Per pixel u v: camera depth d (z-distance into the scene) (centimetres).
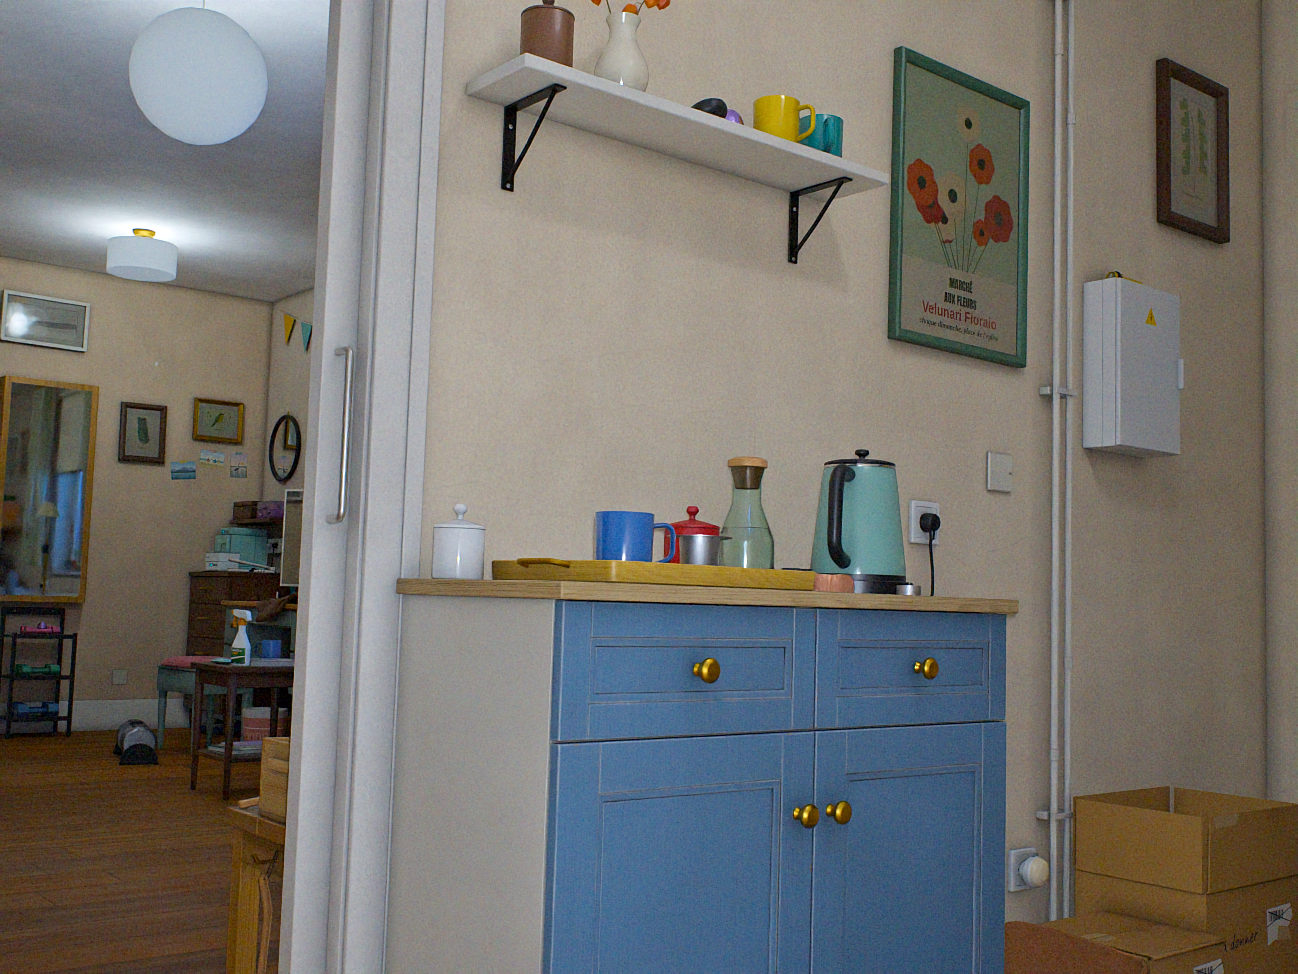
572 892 162.7
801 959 186.2
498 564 192.3
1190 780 328.2
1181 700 327.3
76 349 779.0
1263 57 367.7
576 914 162.9
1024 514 291.0
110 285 796.0
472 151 207.0
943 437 275.0
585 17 221.9
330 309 195.2
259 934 330.2
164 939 322.7
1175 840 269.2
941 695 207.8
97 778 586.5
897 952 199.5
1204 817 305.1
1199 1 348.0
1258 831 276.5
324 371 194.2
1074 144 309.4
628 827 169.2
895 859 200.1
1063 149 306.5
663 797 172.9
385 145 196.5
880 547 219.4
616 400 222.3
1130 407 301.9
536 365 212.6
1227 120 348.5
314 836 190.0
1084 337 307.5
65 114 526.0
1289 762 347.7
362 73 200.2
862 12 265.3
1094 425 303.8
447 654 183.2
